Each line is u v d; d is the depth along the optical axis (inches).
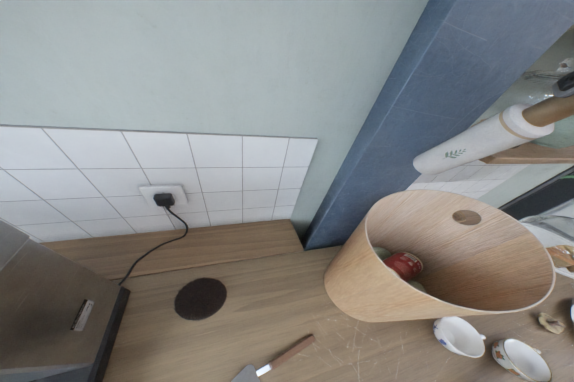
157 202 17.65
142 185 17.29
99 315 13.30
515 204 74.12
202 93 12.89
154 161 15.65
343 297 17.16
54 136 12.48
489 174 32.63
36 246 9.53
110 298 14.65
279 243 24.59
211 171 17.88
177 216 20.53
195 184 18.70
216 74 12.21
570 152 19.55
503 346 16.68
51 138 12.54
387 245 21.52
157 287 18.25
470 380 15.98
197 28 10.33
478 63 9.86
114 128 13.33
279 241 24.85
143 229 22.38
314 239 23.84
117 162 14.96
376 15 11.73
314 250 24.51
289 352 15.28
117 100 12.07
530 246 12.31
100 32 9.63
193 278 19.43
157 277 19.00
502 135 8.71
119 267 19.24
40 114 11.72
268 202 23.97
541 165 35.80
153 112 13.11
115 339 14.44
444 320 18.86
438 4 11.28
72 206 17.32
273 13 10.57
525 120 8.17
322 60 13.01
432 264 18.42
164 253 21.17
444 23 8.01
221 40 10.96
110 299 14.64
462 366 16.70
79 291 11.83
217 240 23.58
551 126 8.33
